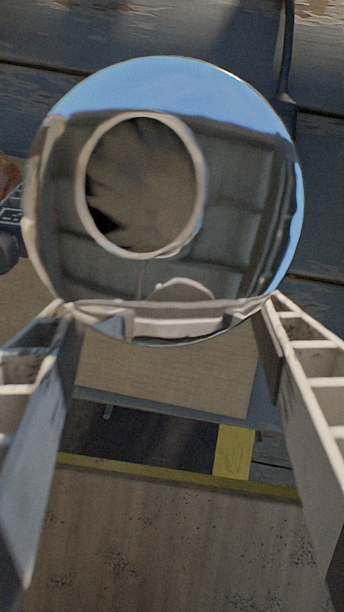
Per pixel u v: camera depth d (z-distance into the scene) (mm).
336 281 358
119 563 361
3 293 353
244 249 82
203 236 81
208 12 350
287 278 354
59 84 354
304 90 350
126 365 352
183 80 78
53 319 103
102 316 86
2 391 81
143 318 86
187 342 87
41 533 362
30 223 84
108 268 83
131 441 954
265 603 360
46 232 84
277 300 111
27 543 70
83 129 80
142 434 953
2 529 60
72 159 81
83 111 80
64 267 85
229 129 79
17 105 355
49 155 82
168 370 352
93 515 361
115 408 953
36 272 352
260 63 350
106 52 352
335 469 64
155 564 361
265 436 1200
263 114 79
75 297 86
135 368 352
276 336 96
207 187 79
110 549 361
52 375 87
